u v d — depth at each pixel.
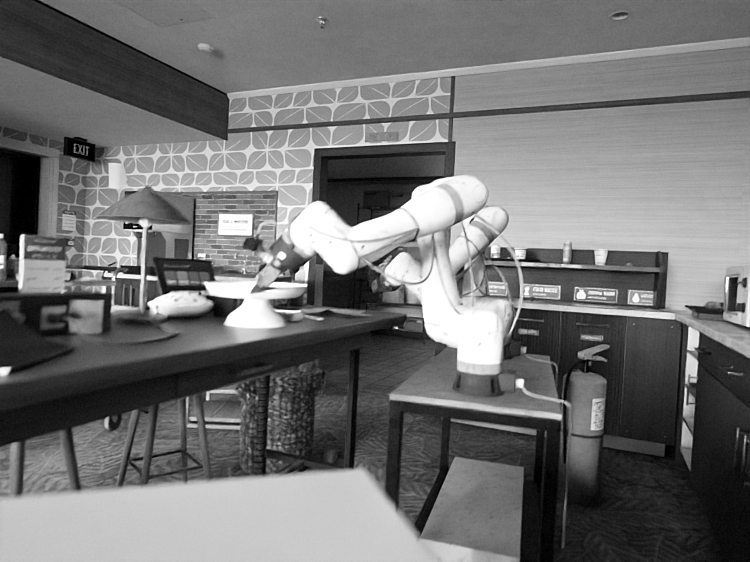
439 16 3.406
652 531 2.284
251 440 2.636
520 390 1.634
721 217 3.565
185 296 1.611
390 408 1.502
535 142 4.052
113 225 5.866
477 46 3.824
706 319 2.731
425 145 4.393
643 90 3.755
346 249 1.288
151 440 2.037
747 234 3.506
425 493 2.554
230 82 4.867
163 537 0.493
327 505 0.577
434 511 1.819
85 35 3.772
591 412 2.504
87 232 6.033
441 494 1.962
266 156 5.047
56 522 0.510
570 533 2.228
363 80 4.592
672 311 3.365
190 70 4.612
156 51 4.227
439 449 3.199
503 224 2.225
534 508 2.112
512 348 2.251
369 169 7.457
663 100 3.685
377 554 0.483
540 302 3.536
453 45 3.828
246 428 2.662
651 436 3.228
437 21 3.475
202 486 0.608
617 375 3.305
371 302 8.166
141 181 5.697
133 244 5.744
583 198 3.914
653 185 3.729
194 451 2.953
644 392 3.244
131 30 3.858
